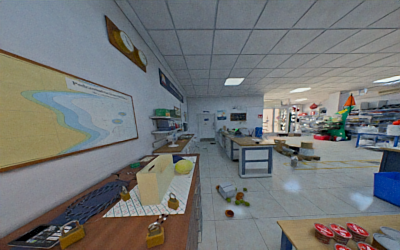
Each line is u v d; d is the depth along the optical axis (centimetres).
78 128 70.1
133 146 125.5
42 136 54.4
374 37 175.5
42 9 58.2
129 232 43.6
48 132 56.6
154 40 169.2
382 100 483.2
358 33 166.2
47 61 59.0
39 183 54.0
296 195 152.8
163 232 40.6
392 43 190.9
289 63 249.5
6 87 45.1
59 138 60.7
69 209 56.1
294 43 184.3
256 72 291.7
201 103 543.1
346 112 489.0
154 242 38.2
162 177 63.3
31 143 50.9
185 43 177.4
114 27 104.5
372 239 48.3
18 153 47.2
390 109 457.2
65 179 64.0
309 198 146.3
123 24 119.5
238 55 214.8
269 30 156.2
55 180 59.7
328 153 332.5
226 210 128.3
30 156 50.4
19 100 48.2
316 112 758.9
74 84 69.1
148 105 164.4
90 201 61.5
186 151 228.2
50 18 61.1
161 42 173.8
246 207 134.0
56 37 63.2
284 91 496.2
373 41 184.6
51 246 38.5
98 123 83.4
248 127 570.3
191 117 553.0
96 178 81.8
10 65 46.4
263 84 391.1
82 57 76.5
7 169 44.4
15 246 39.4
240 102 548.0
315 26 151.5
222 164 269.8
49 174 57.6
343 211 124.5
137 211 53.8
